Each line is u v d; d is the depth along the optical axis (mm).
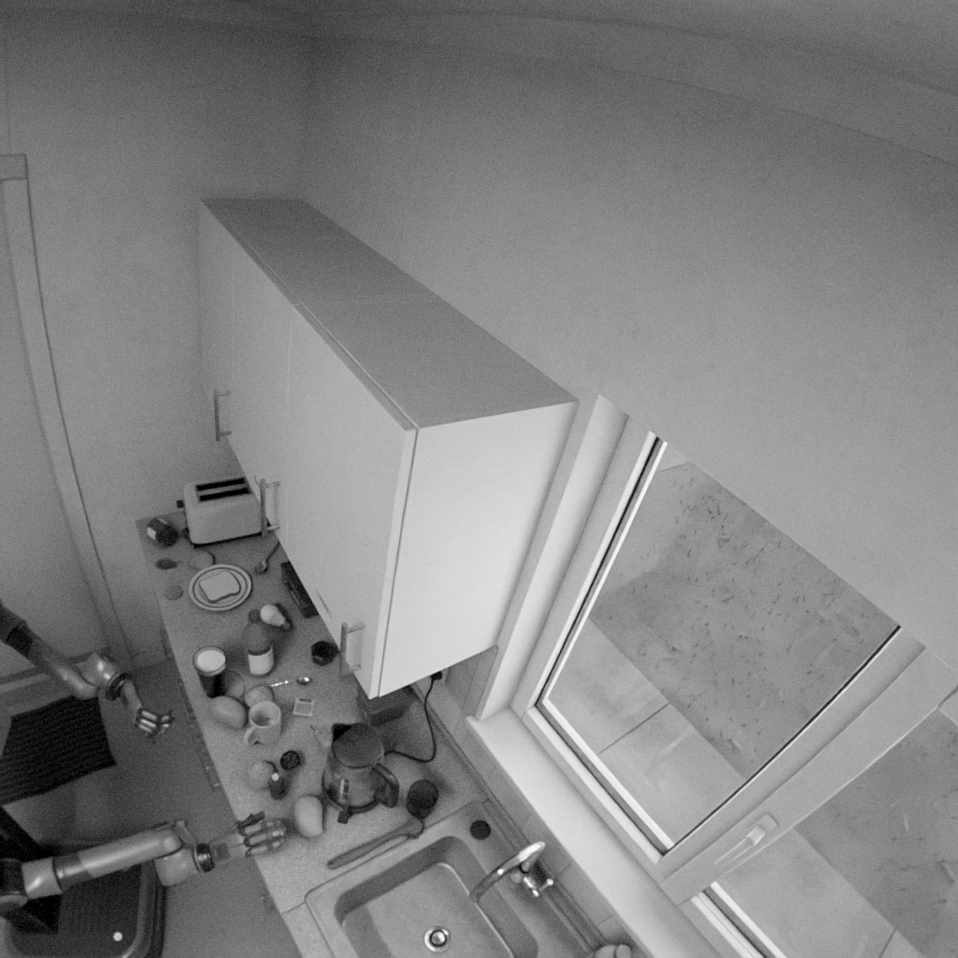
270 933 1633
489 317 1039
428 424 740
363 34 1181
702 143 648
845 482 606
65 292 1375
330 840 1232
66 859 895
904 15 287
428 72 1032
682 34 573
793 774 824
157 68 1201
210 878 1721
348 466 885
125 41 1115
